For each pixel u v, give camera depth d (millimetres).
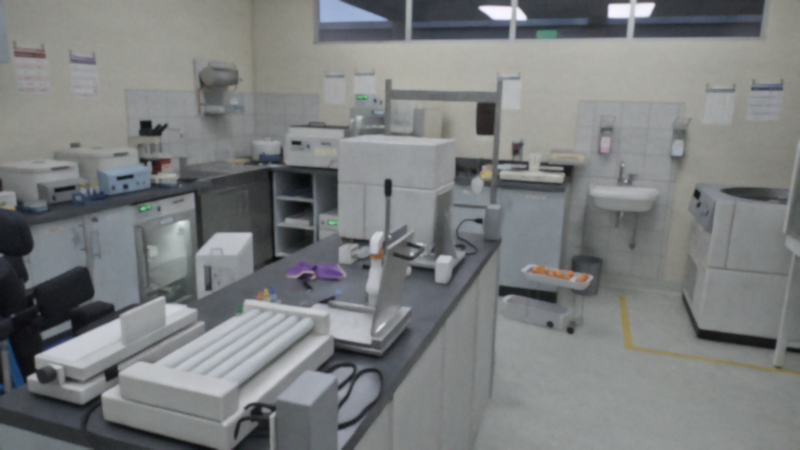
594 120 4493
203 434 946
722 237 3508
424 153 2195
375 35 15375
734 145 4210
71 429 1016
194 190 3956
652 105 4334
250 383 1058
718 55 4132
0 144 3189
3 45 2875
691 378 3151
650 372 3210
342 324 1443
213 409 928
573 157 4465
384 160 2256
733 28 12636
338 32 15707
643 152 4420
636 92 4358
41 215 2707
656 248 4526
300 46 5205
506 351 3434
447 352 1688
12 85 3223
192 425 950
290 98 5336
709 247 3563
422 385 1485
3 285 1743
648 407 2840
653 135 4372
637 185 4481
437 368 1628
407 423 1382
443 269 1835
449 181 2419
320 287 1784
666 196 4427
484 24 14266
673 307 4246
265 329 1214
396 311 1462
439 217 1970
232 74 4807
